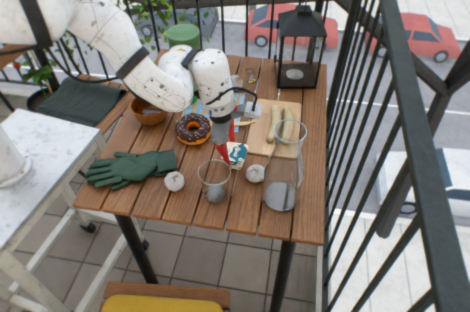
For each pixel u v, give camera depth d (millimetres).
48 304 1031
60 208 1744
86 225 1588
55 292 1472
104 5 615
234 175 950
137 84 657
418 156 586
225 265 1543
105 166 955
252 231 838
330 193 1542
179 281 1498
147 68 641
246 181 936
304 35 1045
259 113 795
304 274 1513
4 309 1428
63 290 1477
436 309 437
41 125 1082
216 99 747
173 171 948
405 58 773
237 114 811
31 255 1582
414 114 654
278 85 1180
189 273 1521
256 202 892
